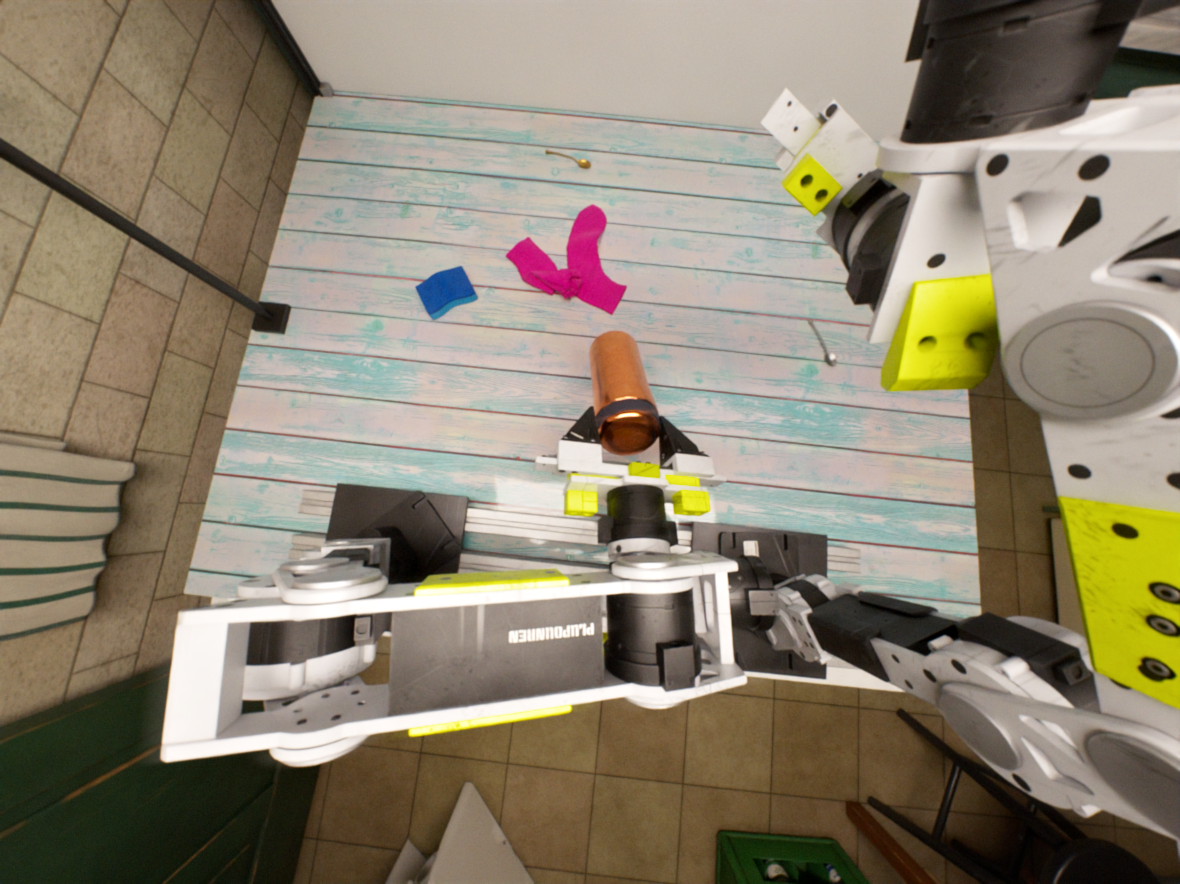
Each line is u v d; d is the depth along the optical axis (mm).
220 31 728
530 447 671
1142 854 1181
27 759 500
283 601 183
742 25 618
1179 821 139
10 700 542
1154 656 134
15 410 520
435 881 879
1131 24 579
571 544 645
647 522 322
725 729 1238
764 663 563
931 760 1225
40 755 513
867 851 1182
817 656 387
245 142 808
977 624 235
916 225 156
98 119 569
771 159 770
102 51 563
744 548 590
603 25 639
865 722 1243
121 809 633
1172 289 103
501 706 190
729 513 654
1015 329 137
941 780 1215
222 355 813
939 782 1215
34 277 523
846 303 719
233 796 875
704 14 610
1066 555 1253
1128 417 118
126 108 601
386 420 678
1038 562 1329
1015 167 121
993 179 127
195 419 771
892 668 289
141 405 673
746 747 1229
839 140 229
